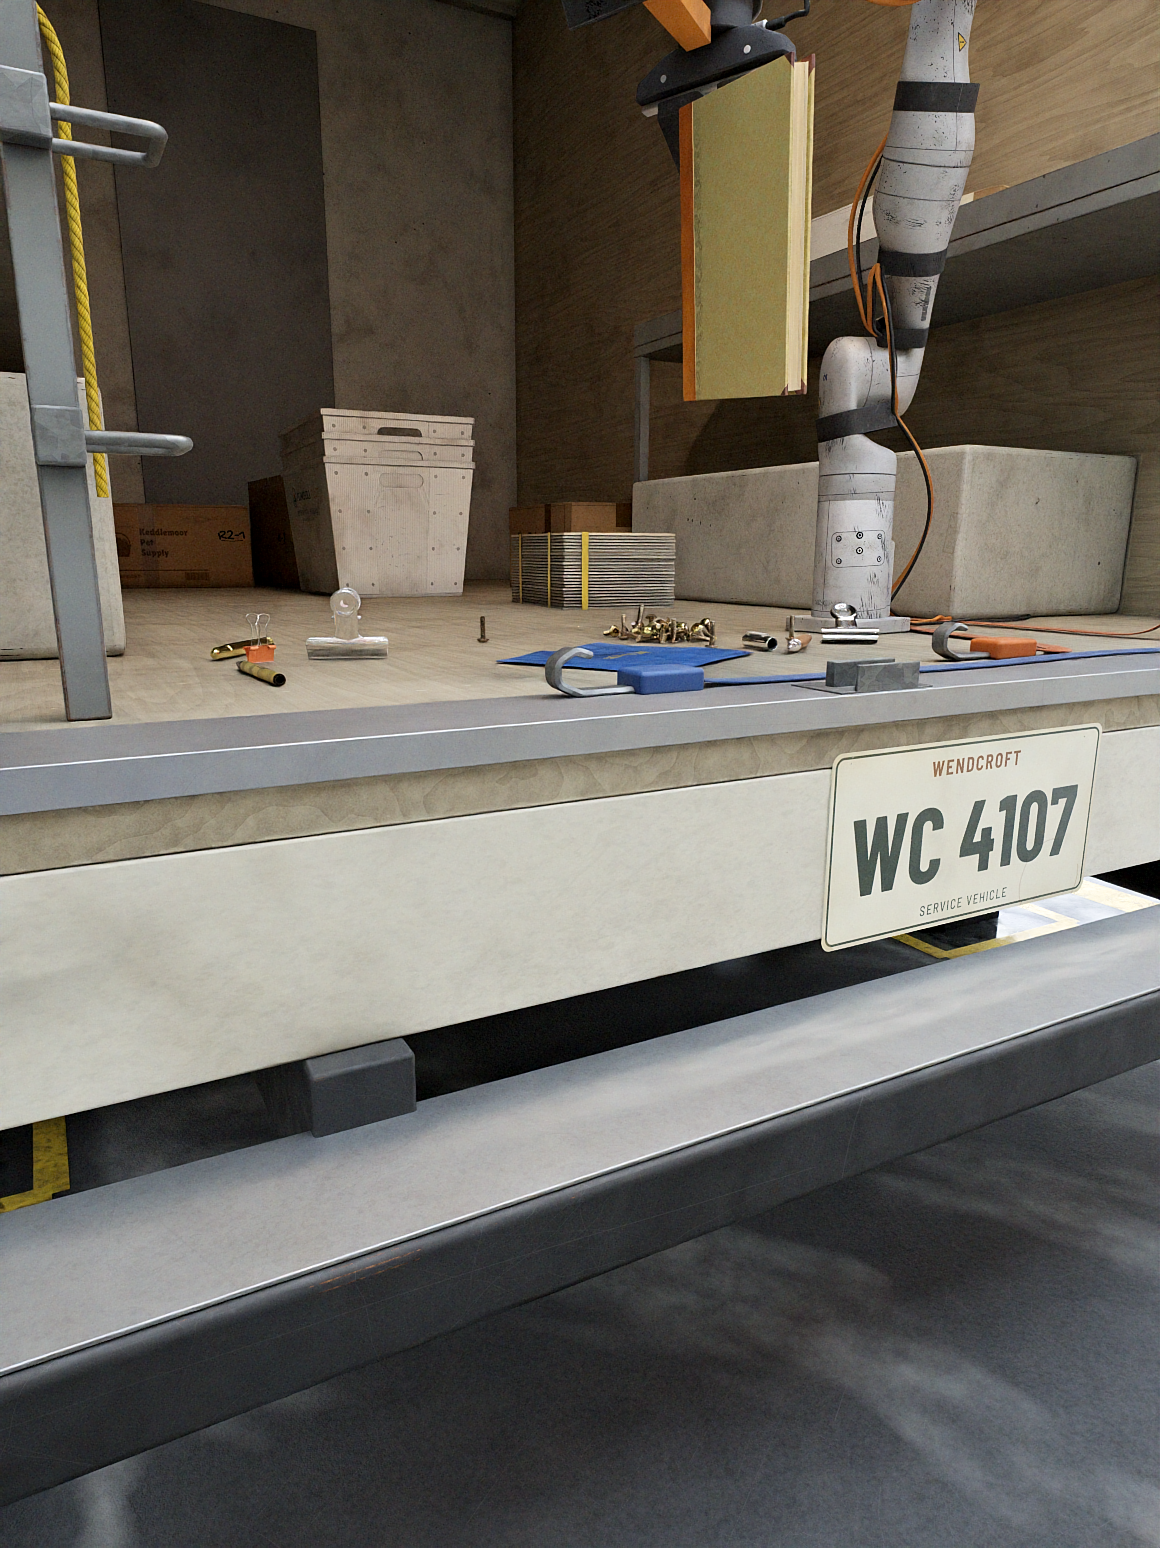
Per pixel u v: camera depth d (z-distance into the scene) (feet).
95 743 1.676
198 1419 1.417
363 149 10.212
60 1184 3.567
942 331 6.208
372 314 10.582
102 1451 1.358
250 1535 2.303
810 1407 2.650
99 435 1.802
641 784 2.055
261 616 5.038
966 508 4.693
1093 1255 3.226
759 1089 1.961
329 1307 1.482
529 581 6.499
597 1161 1.728
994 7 5.664
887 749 2.368
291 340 10.237
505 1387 2.711
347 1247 1.514
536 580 6.022
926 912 2.555
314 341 10.344
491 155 10.834
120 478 9.771
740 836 2.211
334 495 6.817
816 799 2.297
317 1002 1.812
